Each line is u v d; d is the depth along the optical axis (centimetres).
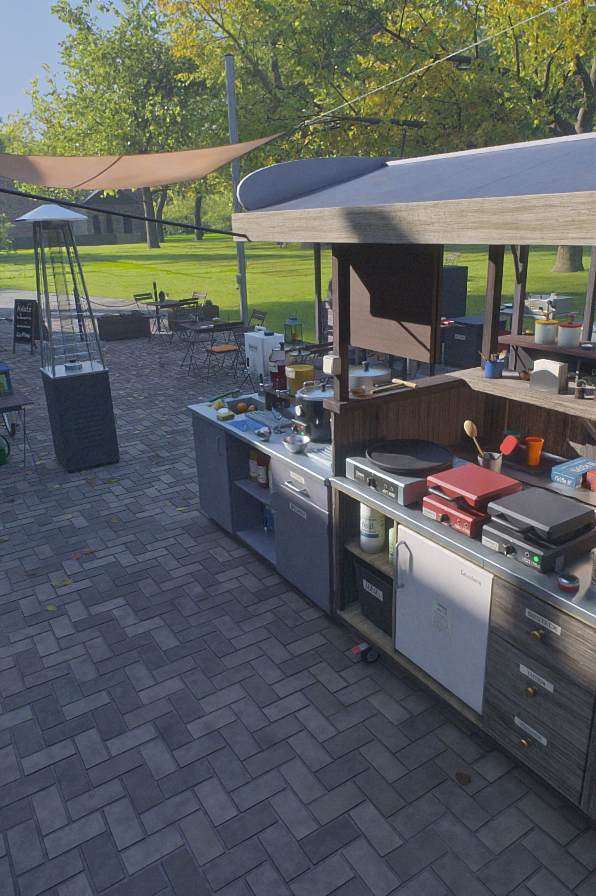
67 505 489.7
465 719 246.2
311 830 221.9
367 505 283.7
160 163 872.0
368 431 293.3
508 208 144.4
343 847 215.8
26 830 225.3
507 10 1572.1
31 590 375.5
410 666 271.0
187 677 298.9
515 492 233.9
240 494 407.0
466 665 239.1
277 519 353.1
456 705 249.5
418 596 255.3
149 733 266.7
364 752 253.5
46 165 858.1
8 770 250.8
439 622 247.3
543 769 213.5
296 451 330.6
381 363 839.5
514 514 210.5
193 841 219.3
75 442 548.2
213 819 227.1
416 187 200.2
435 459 268.8
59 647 324.1
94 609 355.0
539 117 1849.2
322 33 3923.8
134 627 337.9
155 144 4566.0
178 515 467.2
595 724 190.9
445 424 320.0
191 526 449.2
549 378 276.8
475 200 151.7
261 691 288.5
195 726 269.5
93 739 264.4
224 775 245.1
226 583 376.3
